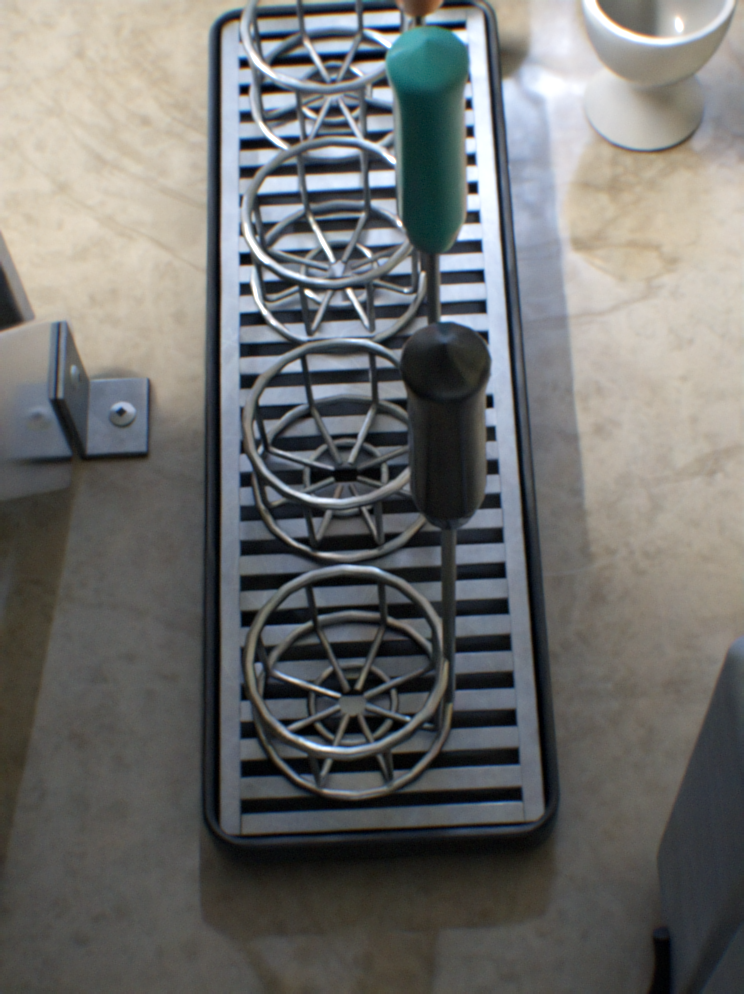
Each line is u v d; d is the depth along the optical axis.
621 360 0.590
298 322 0.599
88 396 0.589
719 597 0.552
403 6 0.464
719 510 0.565
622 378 0.587
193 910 0.518
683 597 0.553
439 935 0.512
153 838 0.528
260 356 0.594
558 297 0.601
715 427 0.578
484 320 0.576
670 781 0.528
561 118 0.633
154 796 0.534
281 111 0.611
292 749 0.517
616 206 0.616
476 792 0.526
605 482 0.571
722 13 0.574
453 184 0.409
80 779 0.537
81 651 0.555
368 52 0.626
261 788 0.513
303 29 0.621
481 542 0.561
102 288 0.612
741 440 0.575
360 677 0.521
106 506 0.576
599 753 0.533
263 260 0.545
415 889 0.518
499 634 0.530
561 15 0.653
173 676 0.550
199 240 0.618
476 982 0.506
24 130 0.642
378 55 0.645
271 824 0.508
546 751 0.512
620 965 0.506
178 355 0.599
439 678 0.484
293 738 0.479
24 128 0.642
